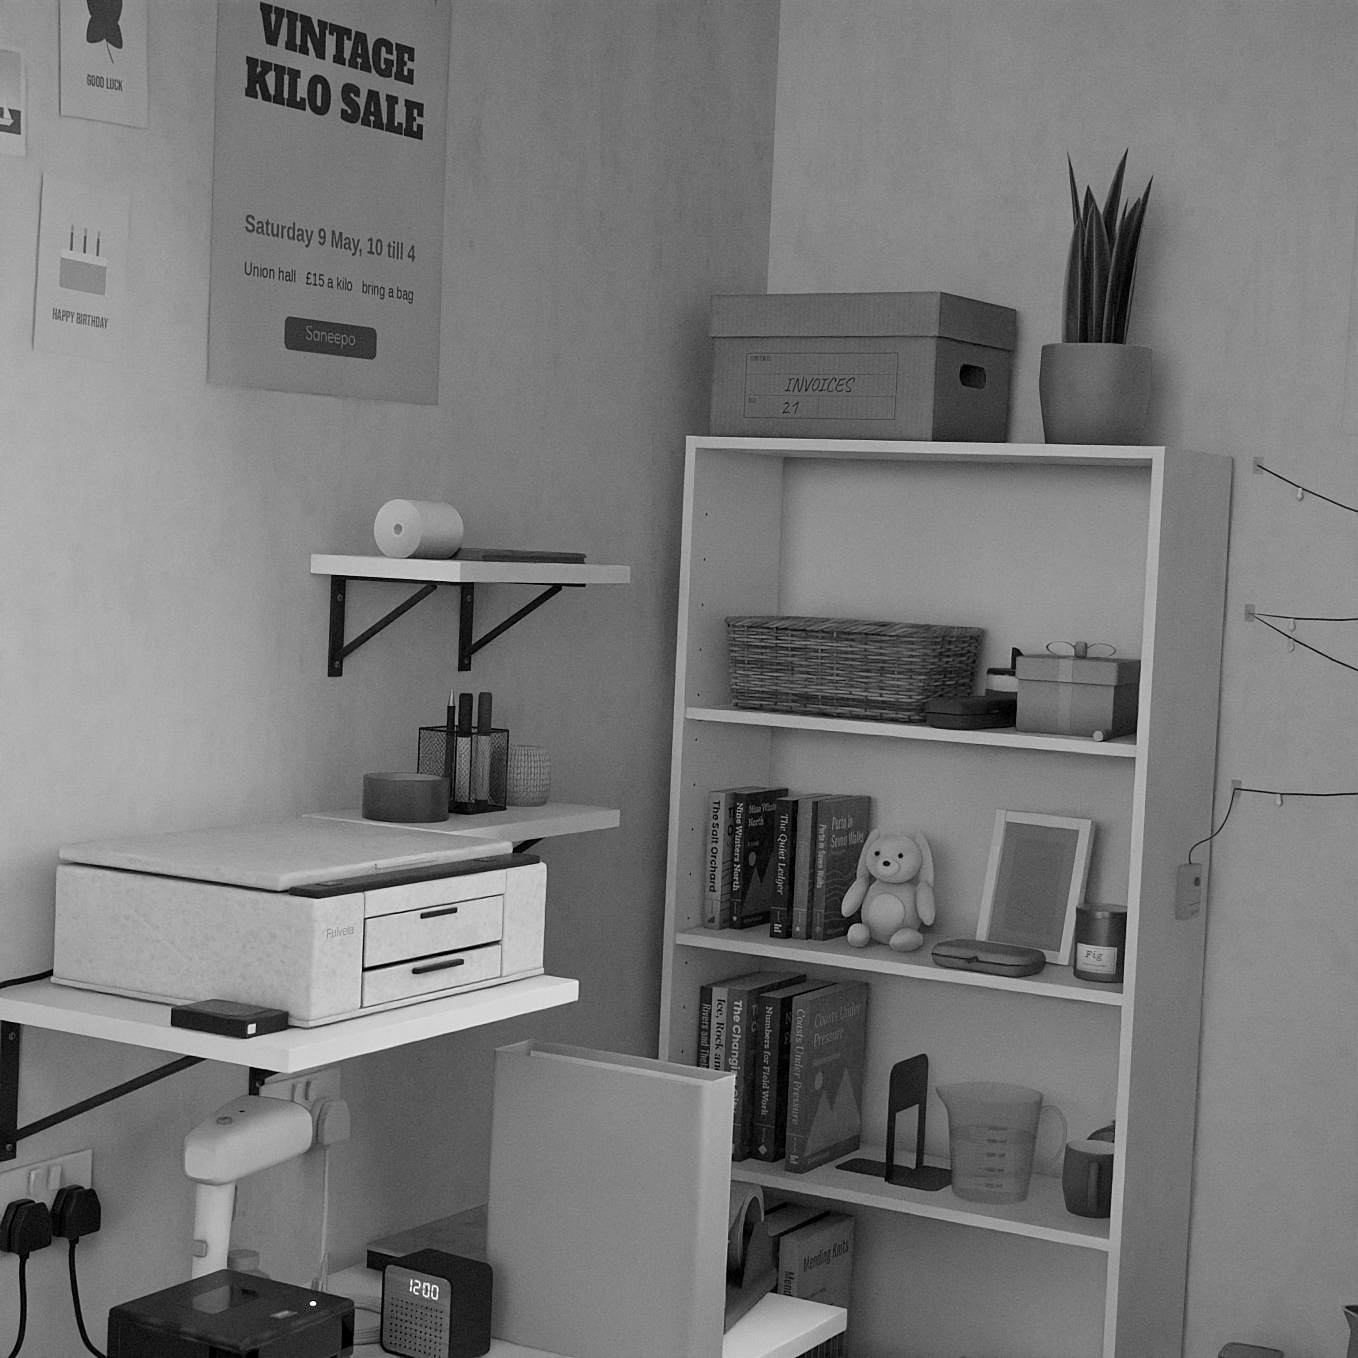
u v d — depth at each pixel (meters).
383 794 2.847
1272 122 3.368
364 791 2.872
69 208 2.505
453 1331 2.635
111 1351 2.398
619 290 3.405
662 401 3.522
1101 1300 3.507
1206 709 3.364
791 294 3.436
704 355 3.615
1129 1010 3.198
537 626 3.287
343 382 2.900
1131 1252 3.251
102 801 2.605
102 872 2.477
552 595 3.074
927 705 3.326
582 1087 2.680
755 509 3.661
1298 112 3.350
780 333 3.446
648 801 3.563
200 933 2.413
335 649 2.916
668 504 3.556
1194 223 3.427
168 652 2.677
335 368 2.886
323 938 2.359
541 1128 2.709
